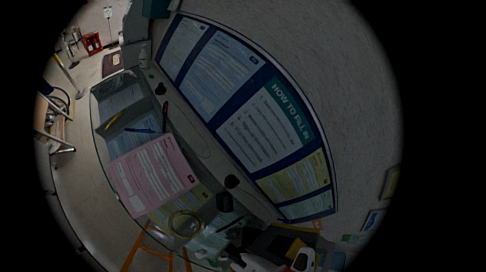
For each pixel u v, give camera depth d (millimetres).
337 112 134
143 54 295
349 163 125
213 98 337
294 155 262
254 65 230
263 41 183
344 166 144
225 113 337
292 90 205
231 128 346
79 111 453
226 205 256
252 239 226
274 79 220
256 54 213
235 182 350
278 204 361
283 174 302
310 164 234
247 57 228
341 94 106
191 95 379
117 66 1013
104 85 224
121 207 511
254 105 279
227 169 383
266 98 253
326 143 179
